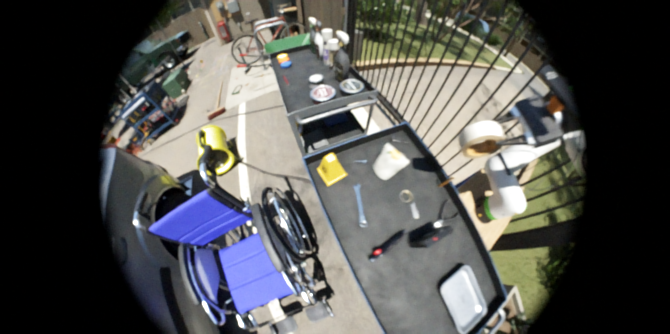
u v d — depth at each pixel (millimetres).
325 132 1045
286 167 1437
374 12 2219
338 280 1017
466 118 1914
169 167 1387
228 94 2020
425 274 384
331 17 1590
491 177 530
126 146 1351
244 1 2721
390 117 1784
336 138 1023
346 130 1057
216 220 507
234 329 729
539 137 157
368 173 537
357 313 894
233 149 1523
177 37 2597
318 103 670
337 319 868
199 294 404
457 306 314
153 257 405
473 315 288
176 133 1664
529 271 803
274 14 2762
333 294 964
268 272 647
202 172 367
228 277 597
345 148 565
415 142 588
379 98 1702
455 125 1811
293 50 986
